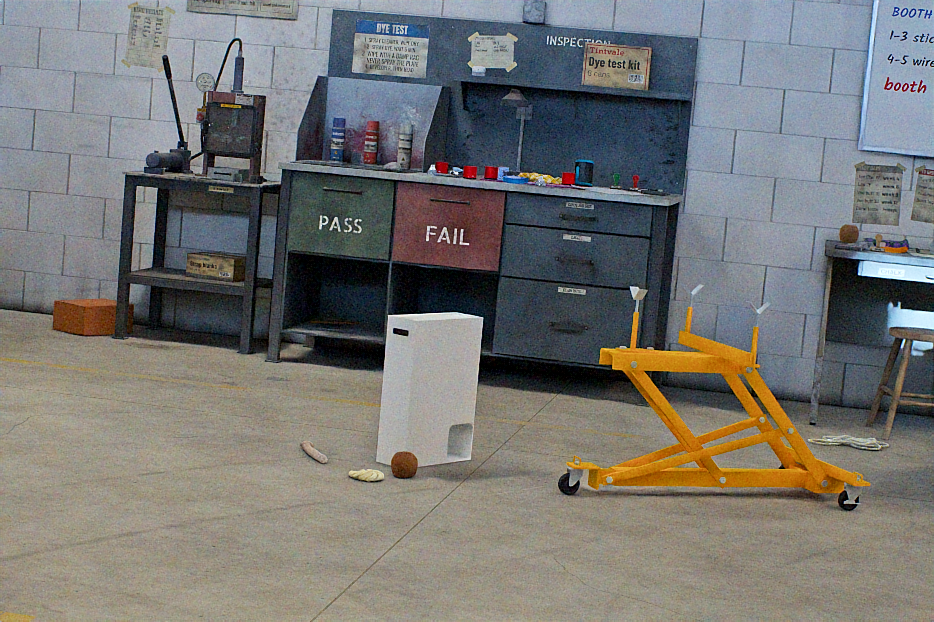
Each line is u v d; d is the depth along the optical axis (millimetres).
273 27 8638
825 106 8157
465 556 4902
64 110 8889
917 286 8113
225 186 8220
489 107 8440
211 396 7062
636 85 8146
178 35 8737
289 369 7924
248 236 8215
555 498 5746
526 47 8379
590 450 6629
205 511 5151
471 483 5863
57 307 8475
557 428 7032
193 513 5114
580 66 8337
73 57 8855
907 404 7455
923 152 8031
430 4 8476
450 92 8470
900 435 7588
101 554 4585
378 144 8560
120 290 8364
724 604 4637
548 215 7767
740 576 4944
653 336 7738
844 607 4708
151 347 8210
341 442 6361
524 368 8549
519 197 7785
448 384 6106
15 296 9036
